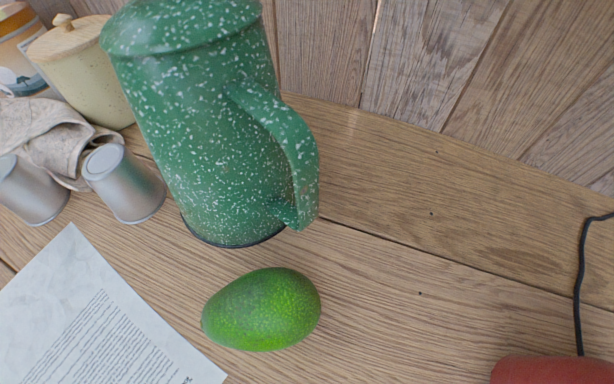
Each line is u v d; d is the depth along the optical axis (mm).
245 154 175
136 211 257
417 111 357
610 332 215
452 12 235
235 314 168
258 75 148
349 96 379
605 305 232
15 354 183
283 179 229
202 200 197
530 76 252
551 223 290
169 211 279
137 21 104
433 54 281
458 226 283
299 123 125
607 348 207
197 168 168
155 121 138
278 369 202
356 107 392
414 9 247
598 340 212
